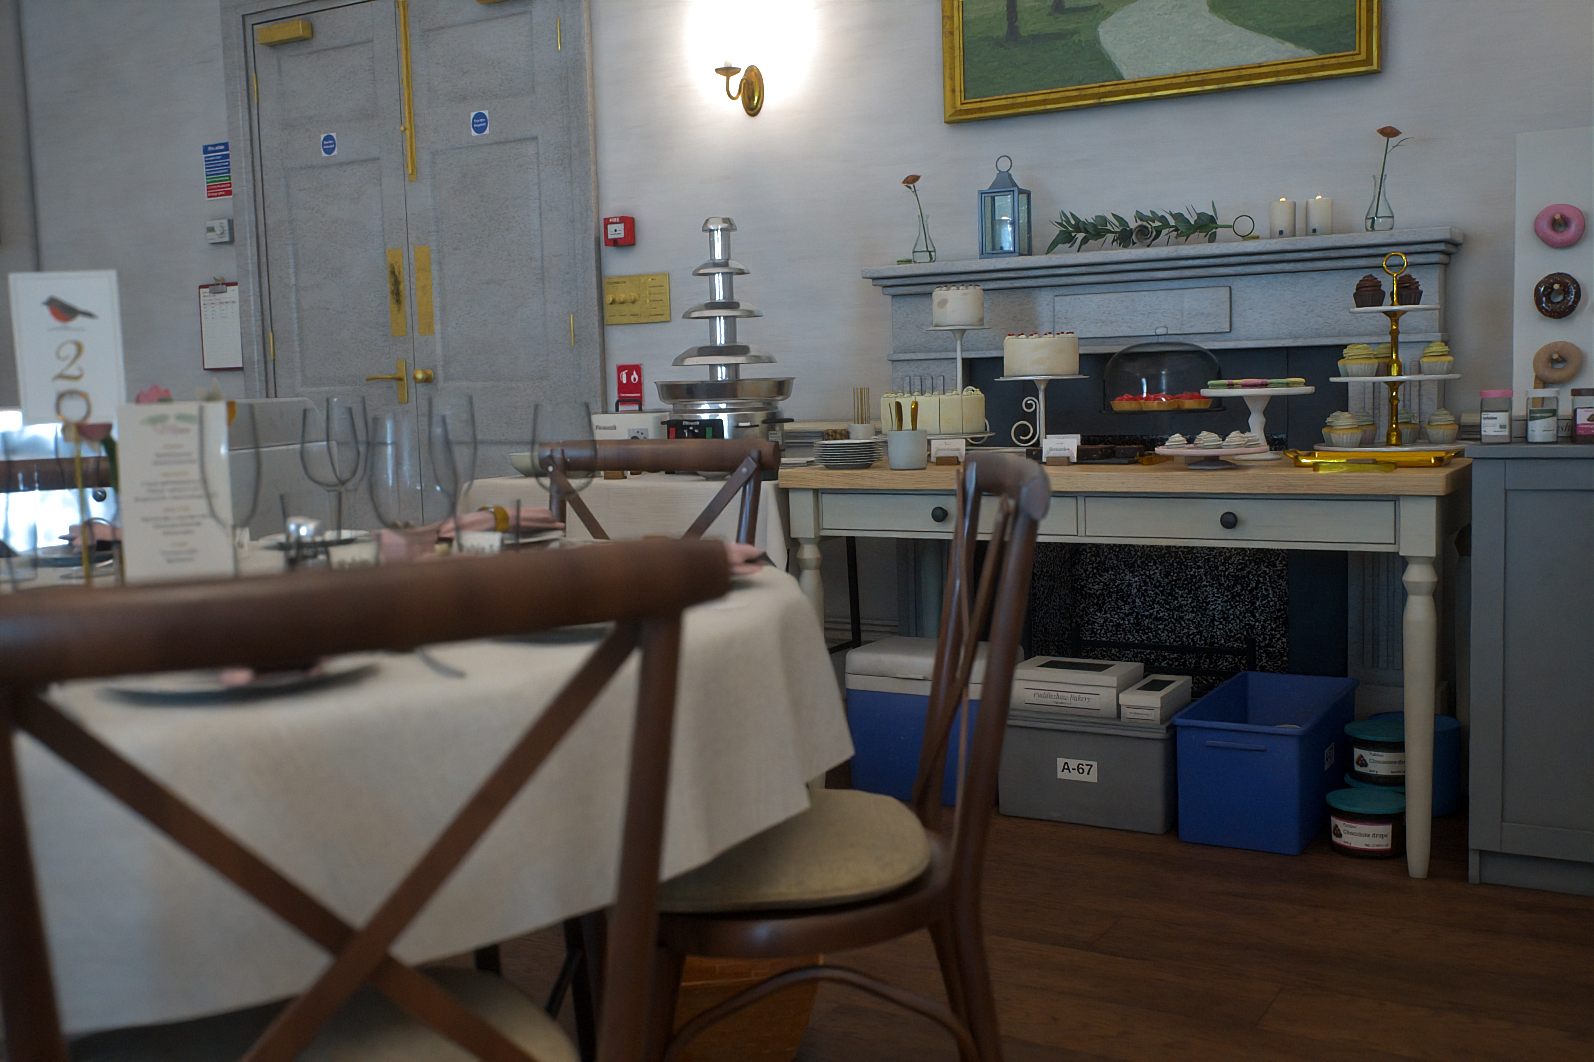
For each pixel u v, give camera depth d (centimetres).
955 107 428.4
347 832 113.7
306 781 111.4
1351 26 375.5
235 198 576.1
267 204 572.6
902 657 360.2
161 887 105.2
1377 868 305.2
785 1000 221.8
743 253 471.1
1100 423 416.5
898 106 440.5
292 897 93.7
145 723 109.5
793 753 149.4
